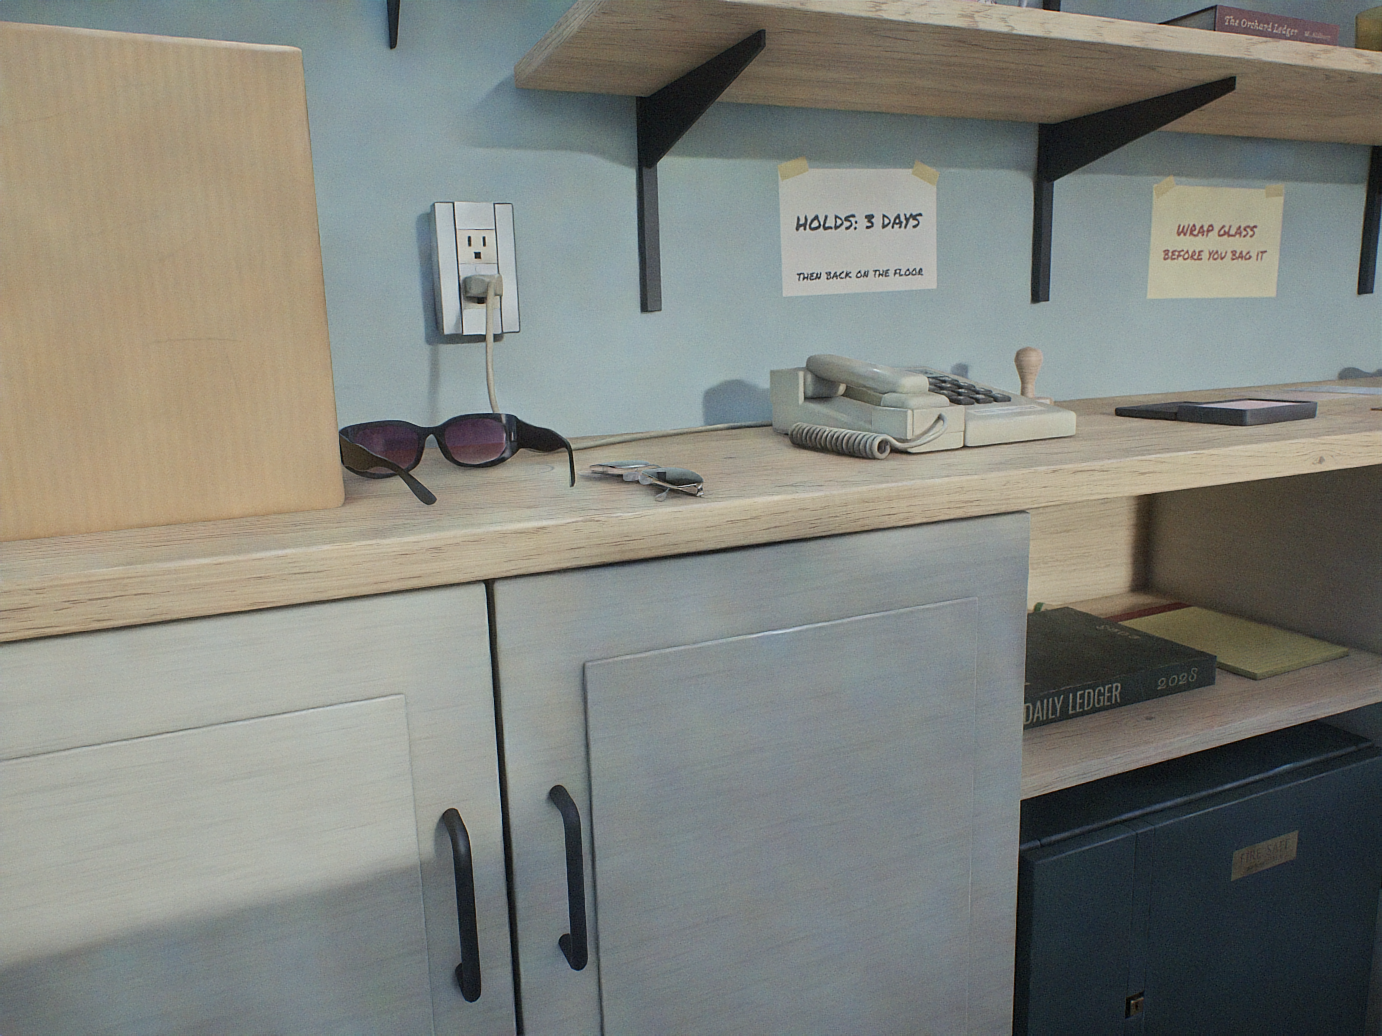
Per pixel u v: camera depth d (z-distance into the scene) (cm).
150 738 50.2
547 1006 62.3
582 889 58.1
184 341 57.1
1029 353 106.2
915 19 72.9
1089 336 123.6
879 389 82.7
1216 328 132.3
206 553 50.3
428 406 92.5
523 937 60.8
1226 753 101.2
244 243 57.7
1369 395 117.2
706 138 99.3
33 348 53.9
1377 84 98.2
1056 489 71.2
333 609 53.2
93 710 49.3
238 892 53.1
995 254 115.8
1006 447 81.1
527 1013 61.8
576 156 94.4
